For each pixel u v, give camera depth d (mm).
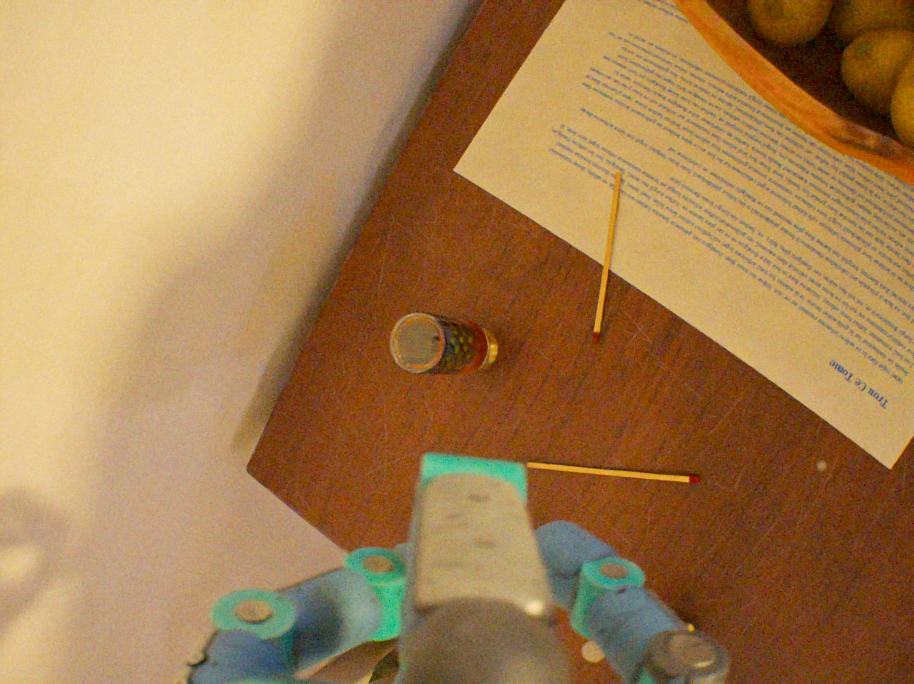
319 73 348
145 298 326
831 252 310
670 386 341
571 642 353
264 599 107
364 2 344
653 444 342
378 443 404
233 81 301
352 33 351
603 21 361
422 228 400
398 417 400
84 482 348
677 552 334
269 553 610
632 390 348
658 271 345
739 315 328
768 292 323
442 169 396
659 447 341
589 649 348
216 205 336
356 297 415
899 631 283
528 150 376
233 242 362
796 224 318
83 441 333
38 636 366
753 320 325
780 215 321
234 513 516
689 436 335
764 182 325
